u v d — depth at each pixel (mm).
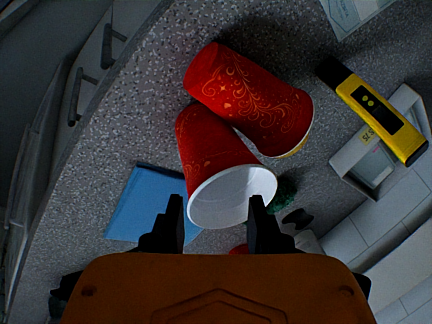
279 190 417
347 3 242
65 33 902
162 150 317
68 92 691
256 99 234
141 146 302
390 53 325
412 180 563
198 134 250
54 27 862
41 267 392
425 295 455
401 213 561
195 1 211
